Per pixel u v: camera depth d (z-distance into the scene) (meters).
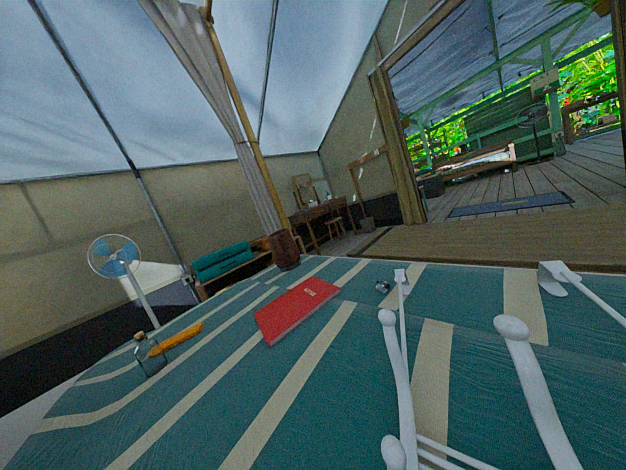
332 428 0.176
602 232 0.442
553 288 0.231
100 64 1.081
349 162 2.839
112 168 1.576
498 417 0.145
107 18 0.970
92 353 1.395
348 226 3.389
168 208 1.796
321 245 3.054
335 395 0.204
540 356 0.172
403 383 0.168
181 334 0.468
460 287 0.298
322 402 0.202
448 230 0.782
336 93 2.410
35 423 0.355
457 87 3.851
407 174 2.025
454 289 0.298
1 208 1.223
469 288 0.289
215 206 2.073
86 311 1.399
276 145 2.547
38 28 0.887
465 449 0.135
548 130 3.193
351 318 0.316
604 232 0.439
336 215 3.423
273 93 1.887
